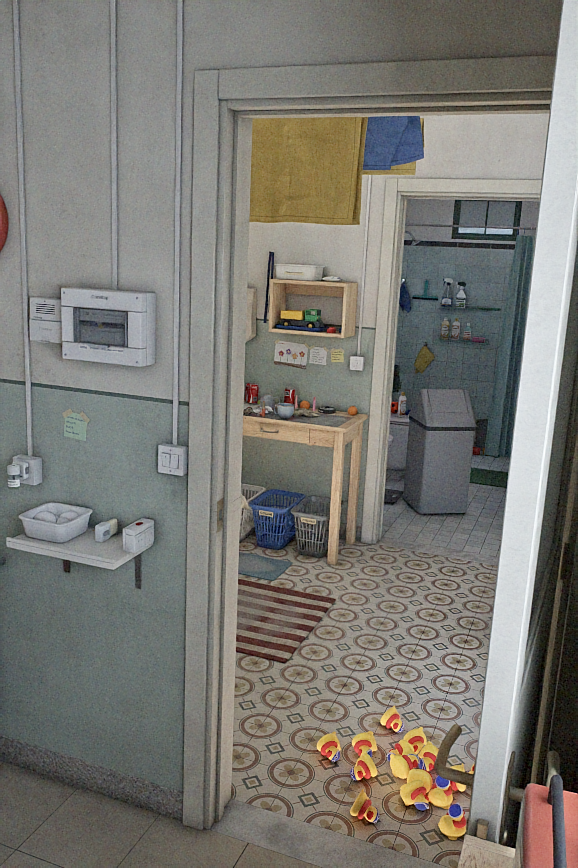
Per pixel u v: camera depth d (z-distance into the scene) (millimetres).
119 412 2168
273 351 4728
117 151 2011
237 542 2275
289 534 4667
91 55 1983
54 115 2057
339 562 4429
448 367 7407
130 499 2213
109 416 2183
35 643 2457
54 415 2252
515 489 908
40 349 2224
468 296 7210
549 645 1896
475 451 7011
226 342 2039
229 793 2468
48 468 2299
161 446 2104
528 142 3984
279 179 2969
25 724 2544
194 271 1981
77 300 2057
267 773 2613
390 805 2488
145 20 1912
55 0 1990
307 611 3790
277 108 1859
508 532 921
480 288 7157
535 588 1329
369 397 4564
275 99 1831
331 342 4582
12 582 2441
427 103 1714
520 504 909
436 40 1680
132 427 2162
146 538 2154
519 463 900
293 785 2561
